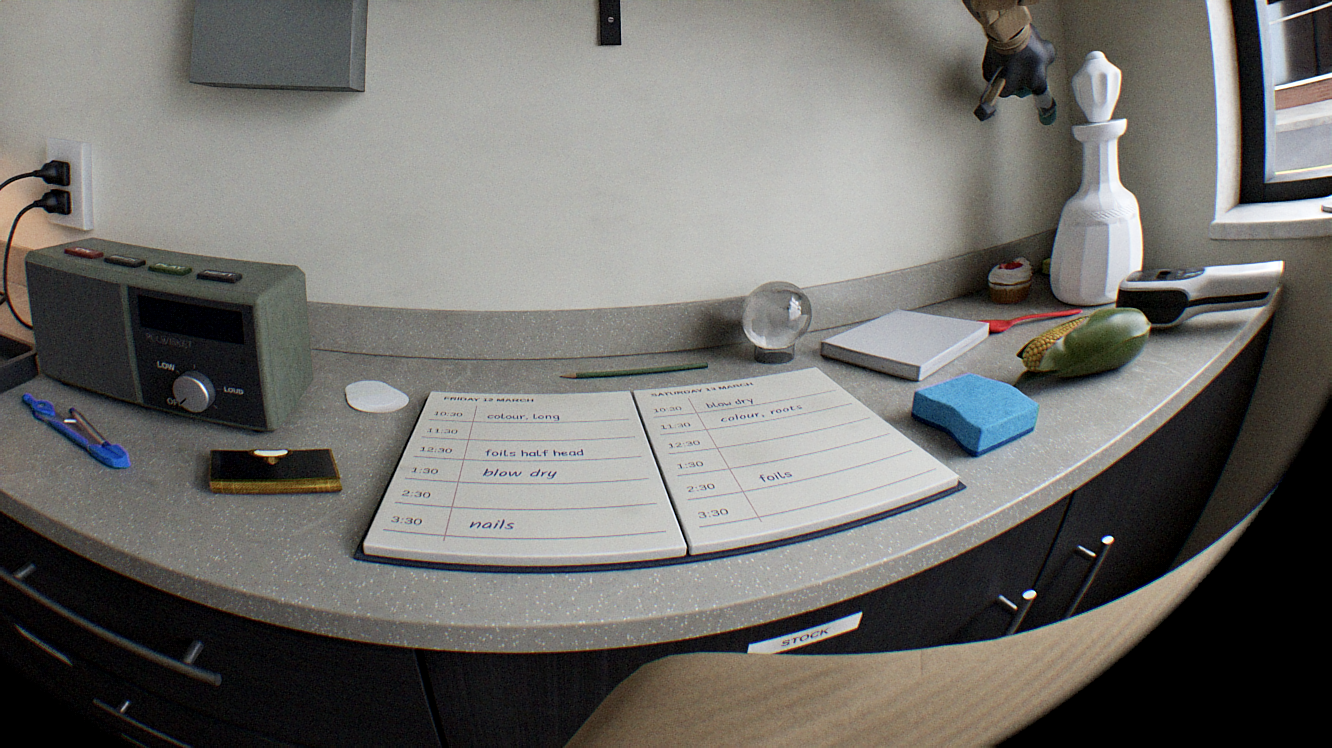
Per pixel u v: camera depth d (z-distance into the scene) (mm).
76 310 373
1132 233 472
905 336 532
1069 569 195
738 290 670
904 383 450
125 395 362
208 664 165
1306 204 271
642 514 294
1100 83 550
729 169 701
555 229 675
